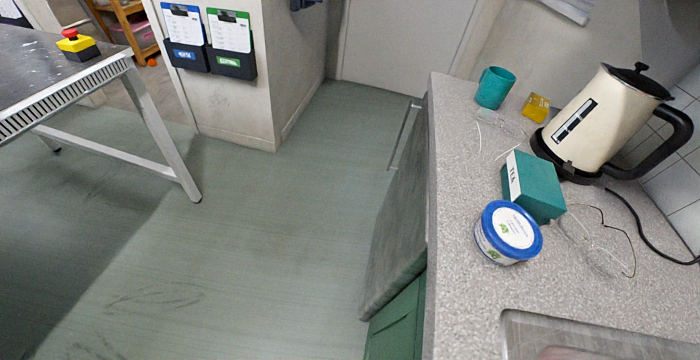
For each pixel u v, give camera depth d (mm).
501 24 1583
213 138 1689
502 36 1536
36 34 724
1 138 451
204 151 1599
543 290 321
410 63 2137
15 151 1384
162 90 2010
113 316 911
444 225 379
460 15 1754
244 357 901
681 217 427
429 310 311
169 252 1132
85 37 620
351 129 1923
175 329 924
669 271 362
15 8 1195
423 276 485
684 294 334
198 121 1611
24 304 873
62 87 540
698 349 274
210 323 963
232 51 1104
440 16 1796
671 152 352
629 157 568
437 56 2032
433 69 2125
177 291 1023
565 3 1059
